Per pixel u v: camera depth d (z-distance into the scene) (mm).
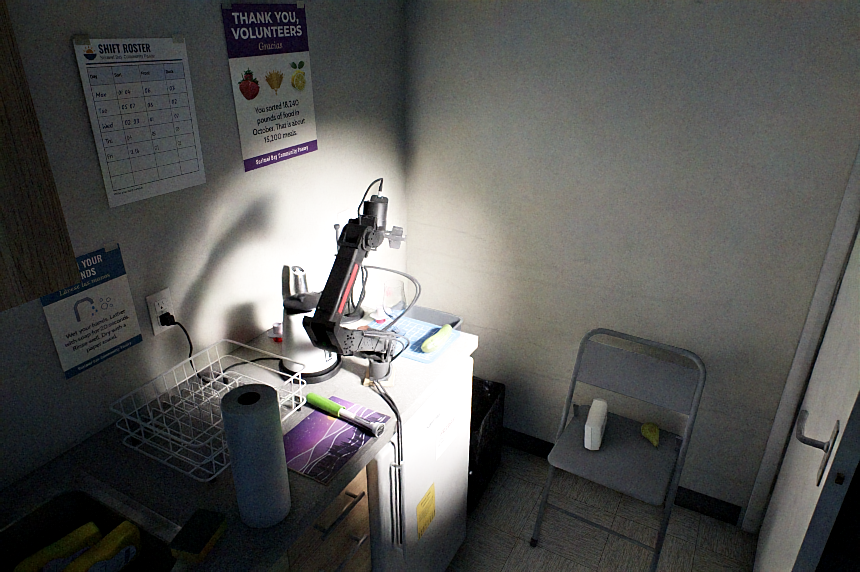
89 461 1331
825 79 1657
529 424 2634
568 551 2194
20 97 844
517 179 2230
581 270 2237
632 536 2258
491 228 2363
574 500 2427
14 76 832
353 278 1354
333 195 2062
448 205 2423
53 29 1157
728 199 1894
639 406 2327
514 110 2137
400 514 1580
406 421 1523
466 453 2001
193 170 1514
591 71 1957
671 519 2336
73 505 1257
